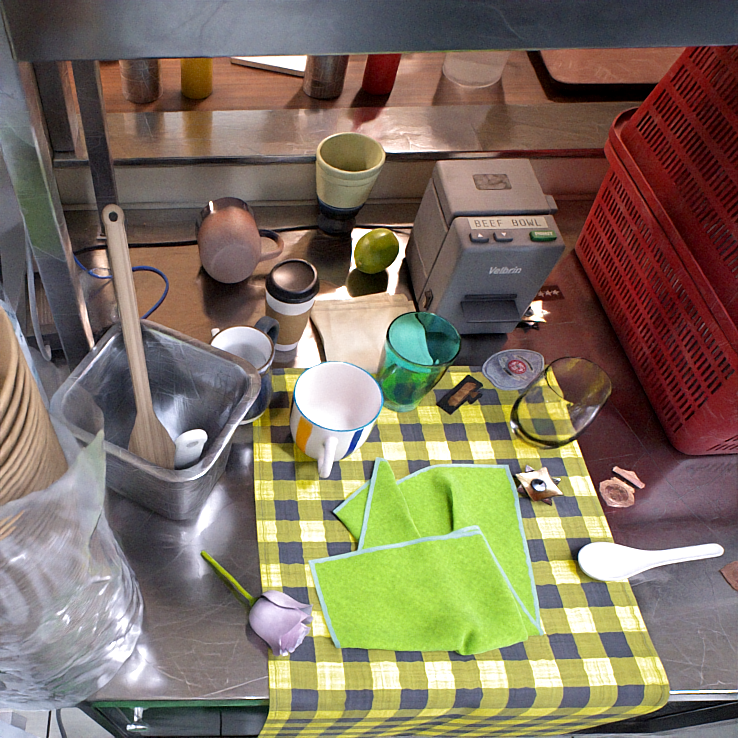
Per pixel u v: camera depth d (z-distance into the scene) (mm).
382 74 914
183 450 496
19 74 388
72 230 895
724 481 677
